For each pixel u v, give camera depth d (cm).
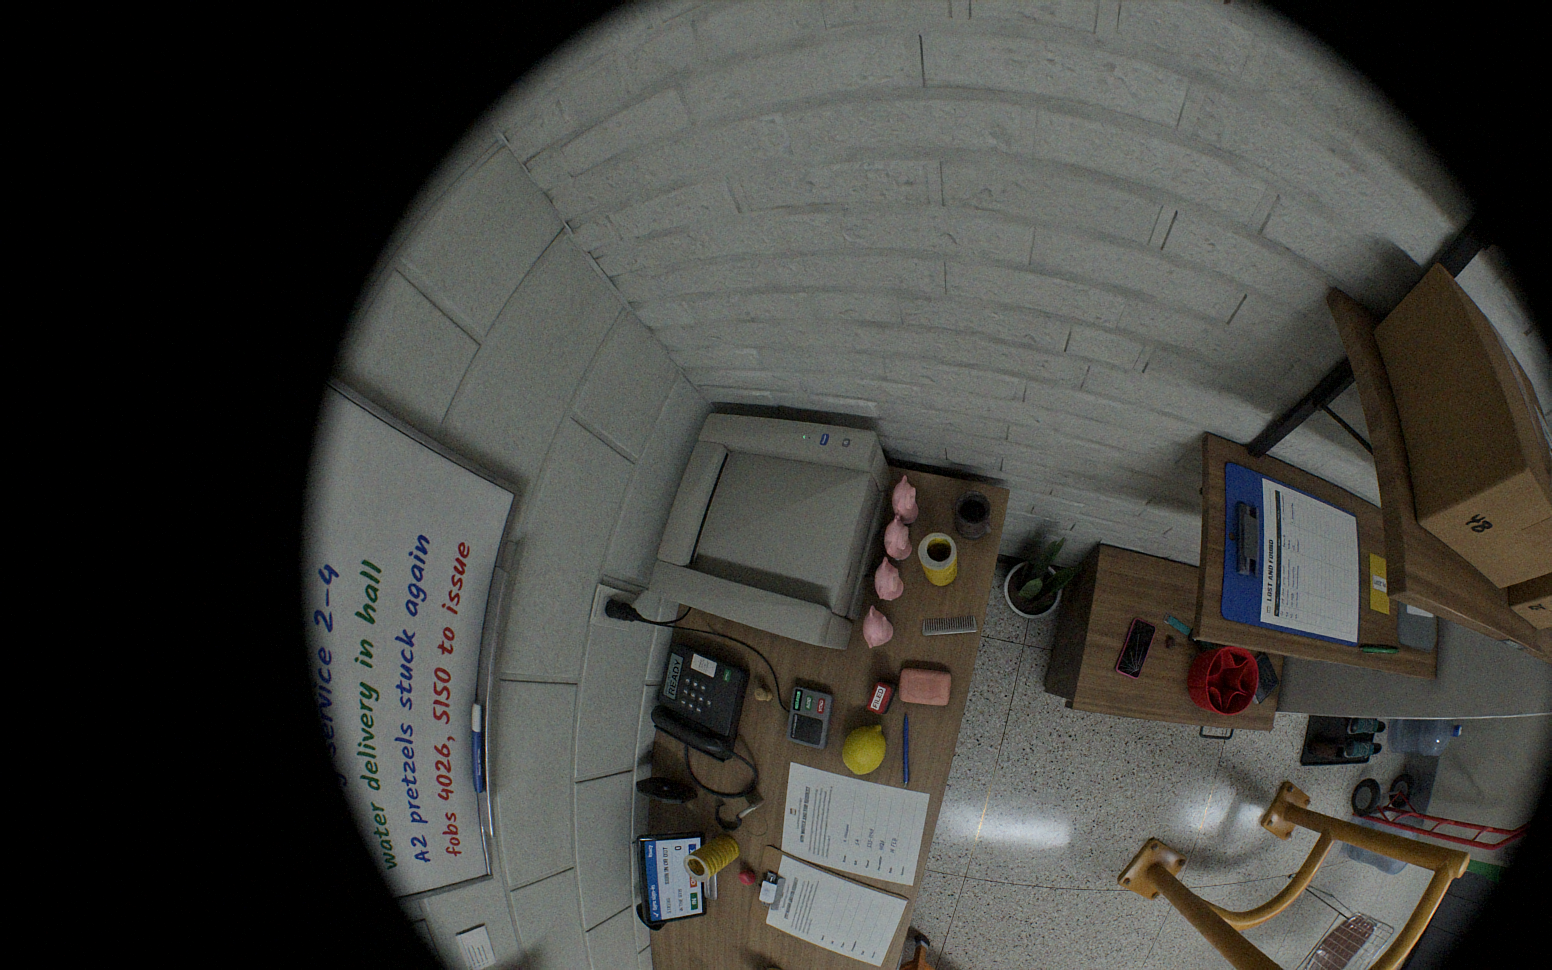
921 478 92.1
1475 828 52.2
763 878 73.8
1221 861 132.0
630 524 68.3
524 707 43.9
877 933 70.4
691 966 66.5
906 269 43.3
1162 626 111.6
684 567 70.4
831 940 69.9
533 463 42.4
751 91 19.3
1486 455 10.9
